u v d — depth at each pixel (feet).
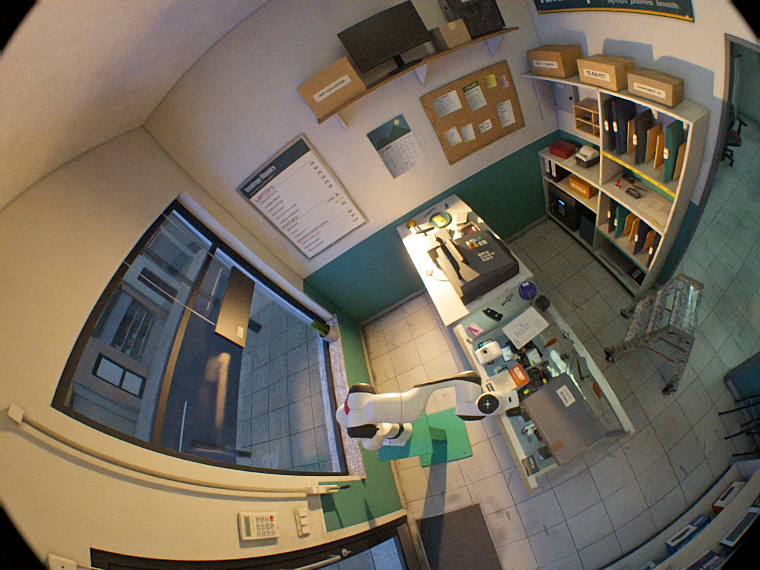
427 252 5.497
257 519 2.212
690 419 2.596
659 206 3.425
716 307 3.195
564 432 2.563
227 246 5.562
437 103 5.050
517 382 3.427
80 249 1.833
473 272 4.371
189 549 1.239
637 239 4.206
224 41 3.050
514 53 4.301
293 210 6.144
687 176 2.173
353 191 6.238
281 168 5.340
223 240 5.482
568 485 3.723
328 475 4.372
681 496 1.681
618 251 5.766
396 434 3.914
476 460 5.283
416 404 2.535
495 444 5.307
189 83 3.369
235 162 4.925
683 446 2.386
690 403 2.795
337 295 8.566
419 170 6.231
